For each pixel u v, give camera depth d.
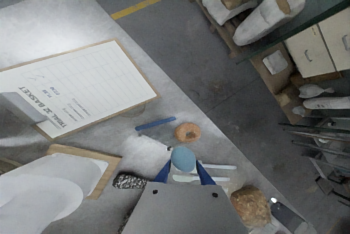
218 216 0.088
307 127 1.358
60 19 0.227
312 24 0.710
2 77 0.211
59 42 0.230
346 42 0.657
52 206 0.162
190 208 0.095
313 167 2.042
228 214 0.090
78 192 0.195
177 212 0.091
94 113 0.257
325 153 1.549
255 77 1.462
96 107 0.257
